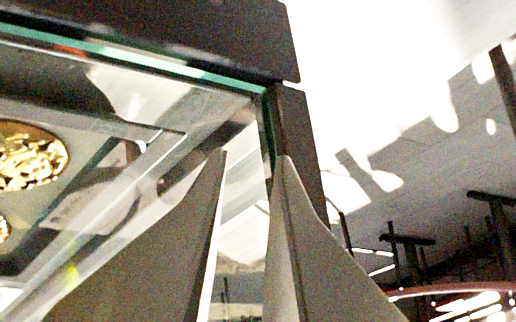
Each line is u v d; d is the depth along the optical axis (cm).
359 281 10.5
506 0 41.7
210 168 13.7
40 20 26.9
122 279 9.8
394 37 44.6
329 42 44.3
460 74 231.3
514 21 44.1
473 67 227.7
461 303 413.3
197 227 11.5
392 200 344.6
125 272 10.0
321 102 51.9
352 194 328.1
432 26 43.8
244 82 33.6
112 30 28.8
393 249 369.2
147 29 30.0
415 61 47.9
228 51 32.6
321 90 50.1
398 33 44.2
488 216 398.4
